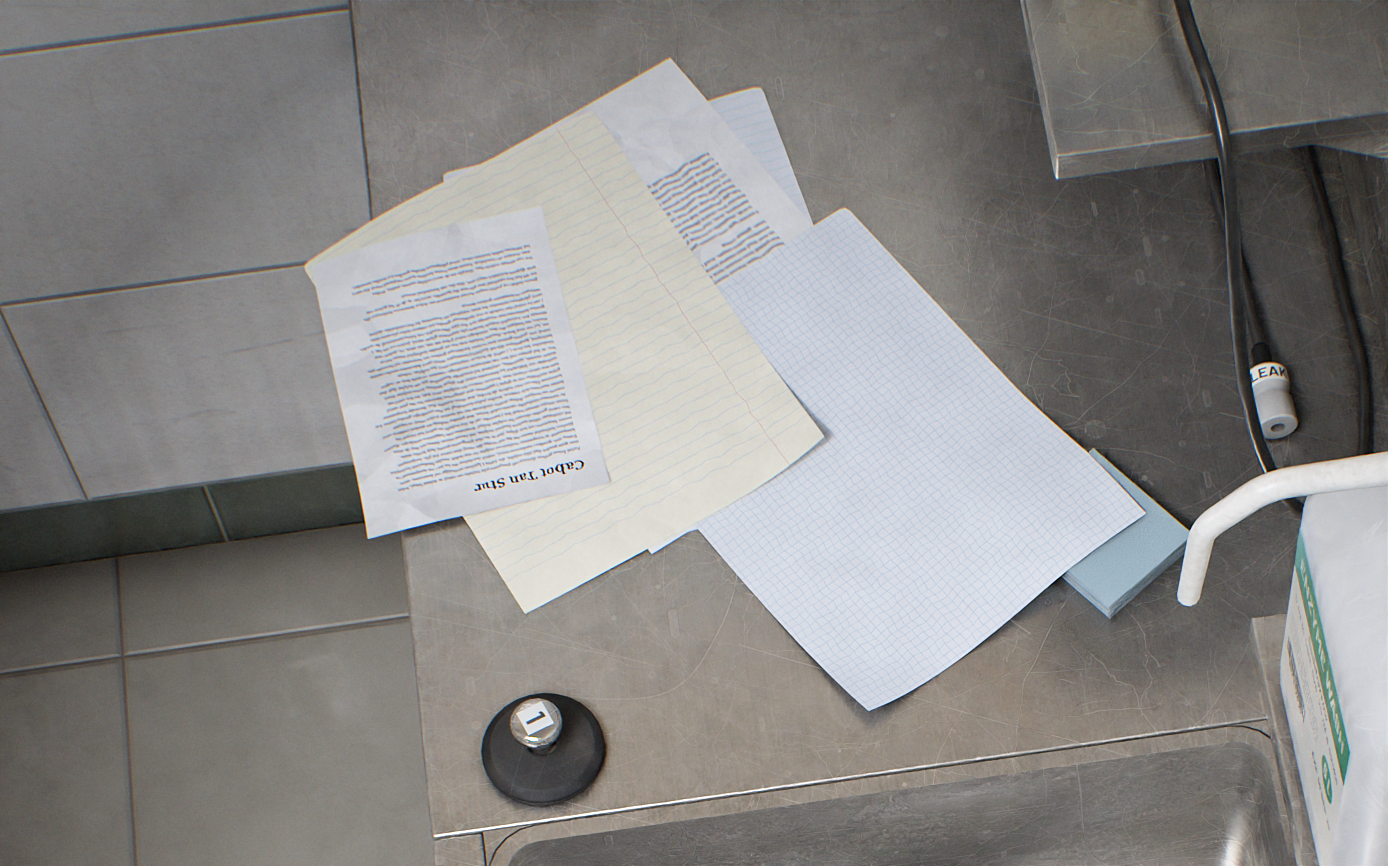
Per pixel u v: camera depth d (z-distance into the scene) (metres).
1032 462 2.164
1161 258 2.237
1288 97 1.896
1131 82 1.903
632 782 2.094
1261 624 1.946
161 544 3.170
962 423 2.188
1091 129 1.891
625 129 2.286
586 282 2.238
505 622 2.141
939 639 2.127
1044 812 2.139
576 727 2.097
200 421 3.004
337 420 3.032
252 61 2.594
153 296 2.835
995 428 2.184
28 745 3.104
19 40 2.537
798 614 2.137
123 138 2.652
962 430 2.186
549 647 2.133
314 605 3.155
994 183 2.263
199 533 3.163
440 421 2.199
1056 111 1.896
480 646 2.134
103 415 2.975
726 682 2.120
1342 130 1.900
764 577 2.148
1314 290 2.224
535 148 2.280
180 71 2.593
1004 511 2.147
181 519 3.137
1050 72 1.907
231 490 3.107
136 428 2.999
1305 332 2.211
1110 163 1.897
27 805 3.080
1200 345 2.209
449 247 2.251
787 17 2.321
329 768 3.087
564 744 2.092
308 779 3.083
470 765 2.101
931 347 2.213
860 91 2.296
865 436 2.186
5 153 2.648
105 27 2.537
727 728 2.107
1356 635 1.704
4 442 2.990
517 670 2.127
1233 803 2.162
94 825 3.070
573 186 2.268
